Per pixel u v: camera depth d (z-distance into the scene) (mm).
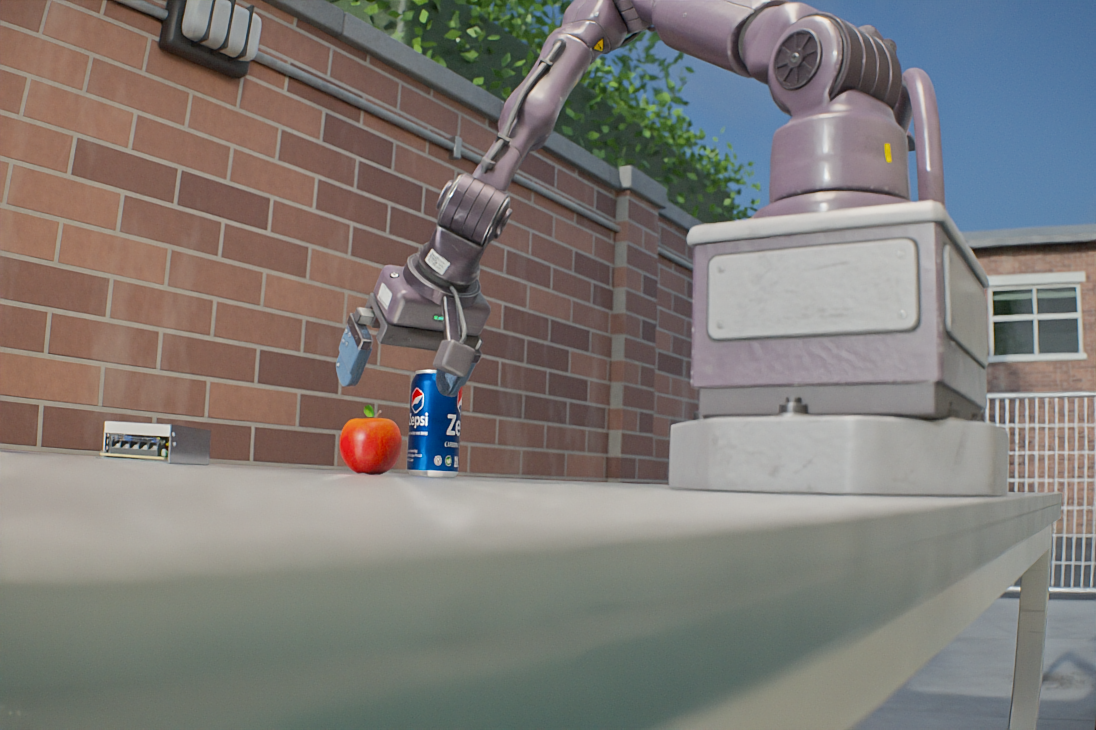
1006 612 5491
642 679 125
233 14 1543
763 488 544
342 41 1904
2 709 51
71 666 56
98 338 1416
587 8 838
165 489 169
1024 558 702
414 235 2106
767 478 544
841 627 205
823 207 593
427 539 88
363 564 80
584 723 112
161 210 1524
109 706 60
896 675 298
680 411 3300
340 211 1905
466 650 95
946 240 535
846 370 537
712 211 4834
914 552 273
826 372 544
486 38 3154
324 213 1866
